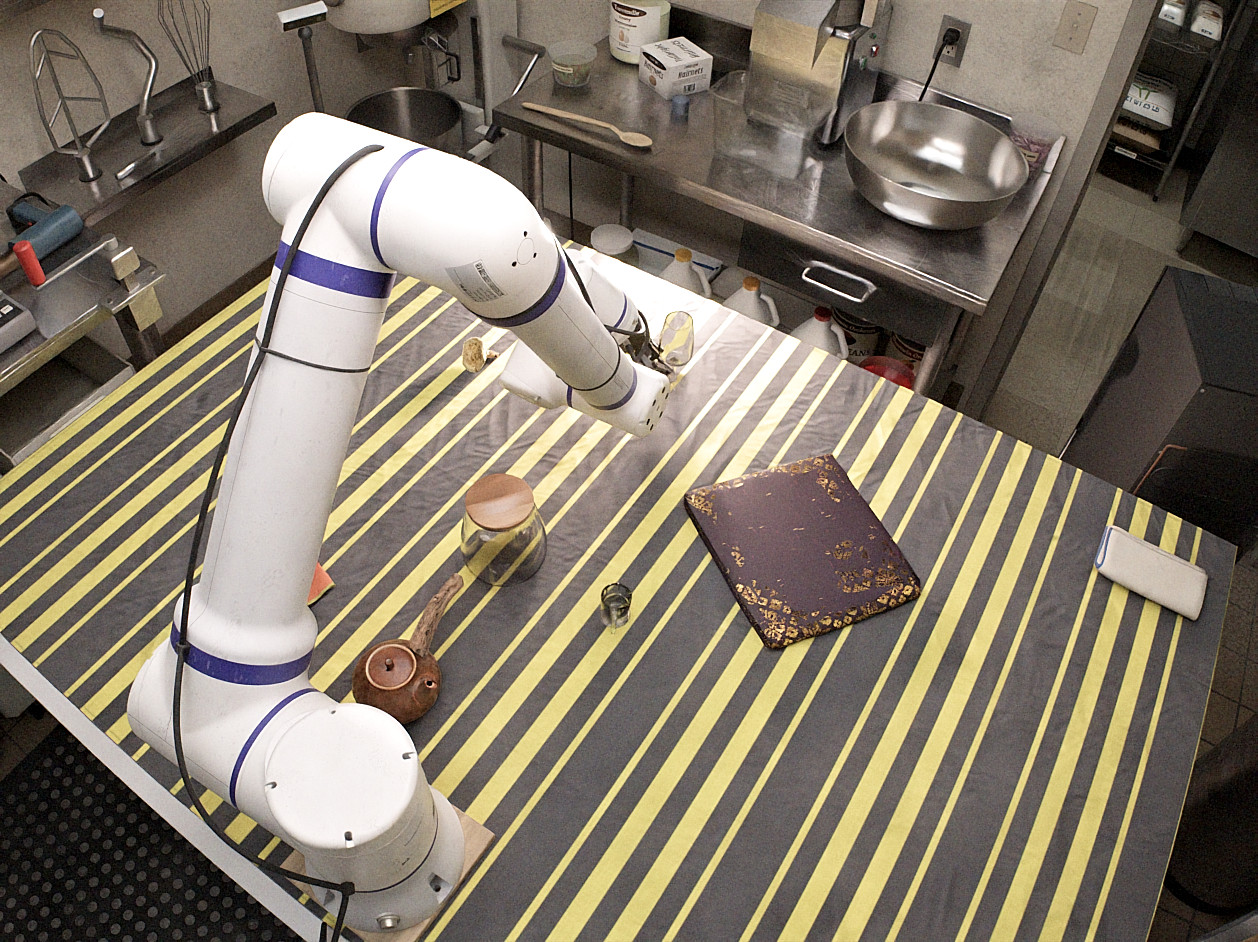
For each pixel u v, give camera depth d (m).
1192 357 1.467
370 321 0.881
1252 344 1.491
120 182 2.070
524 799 1.185
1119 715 1.288
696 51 2.188
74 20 1.979
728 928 1.086
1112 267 3.360
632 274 1.908
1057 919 1.092
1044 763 1.238
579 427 1.621
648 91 2.220
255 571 0.911
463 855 1.107
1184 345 1.506
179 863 1.820
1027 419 2.794
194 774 0.952
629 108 2.159
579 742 1.242
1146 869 1.134
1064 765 1.236
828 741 1.255
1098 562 1.451
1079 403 2.854
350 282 0.846
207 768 0.932
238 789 0.920
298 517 0.911
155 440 1.559
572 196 3.047
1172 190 3.788
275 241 2.918
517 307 0.879
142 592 1.358
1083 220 3.562
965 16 1.980
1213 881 1.726
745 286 2.306
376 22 2.176
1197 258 3.450
